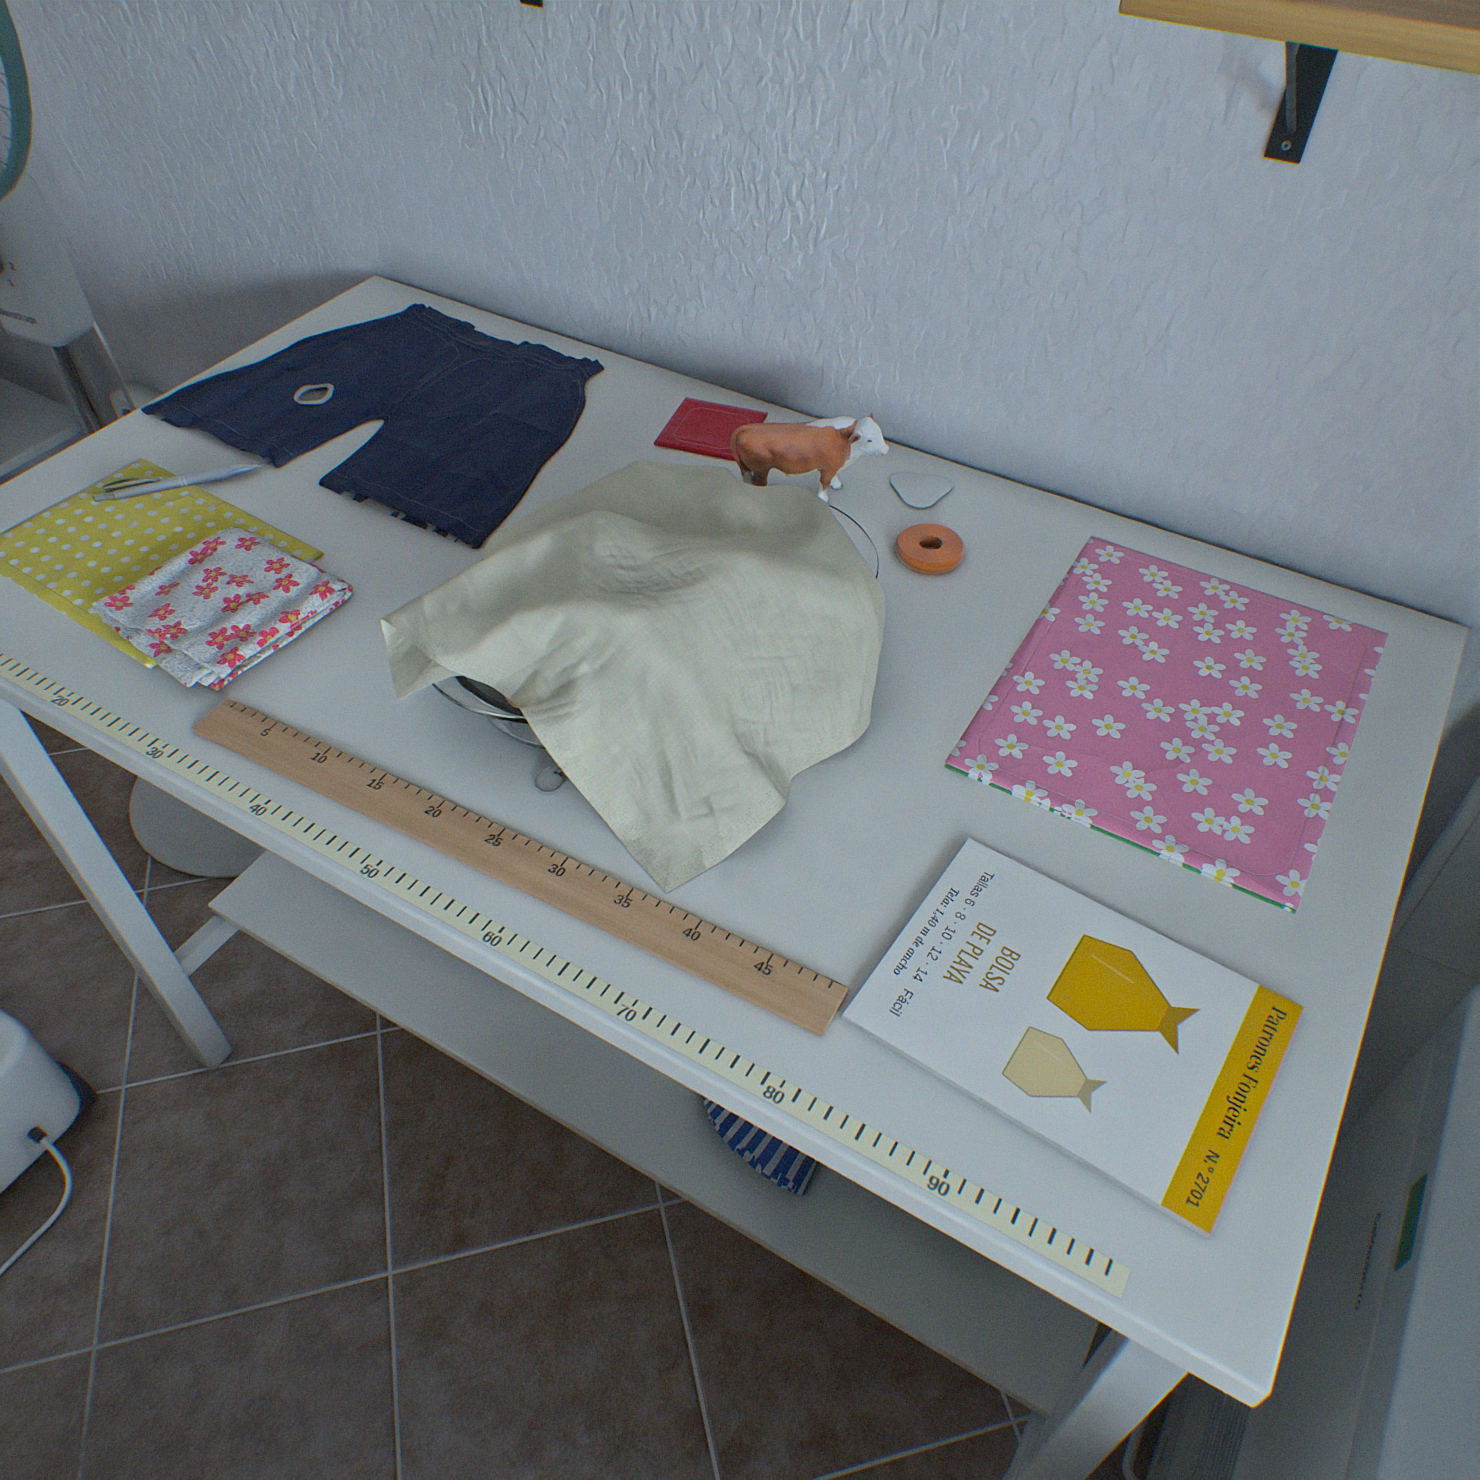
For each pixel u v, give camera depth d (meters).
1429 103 0.746
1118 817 0.787
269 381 1.152
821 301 1.064
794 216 1.025
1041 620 0.922
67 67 1.393
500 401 1.137
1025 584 0.965
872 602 0.842
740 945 0.718
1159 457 0.991
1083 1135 0.638
